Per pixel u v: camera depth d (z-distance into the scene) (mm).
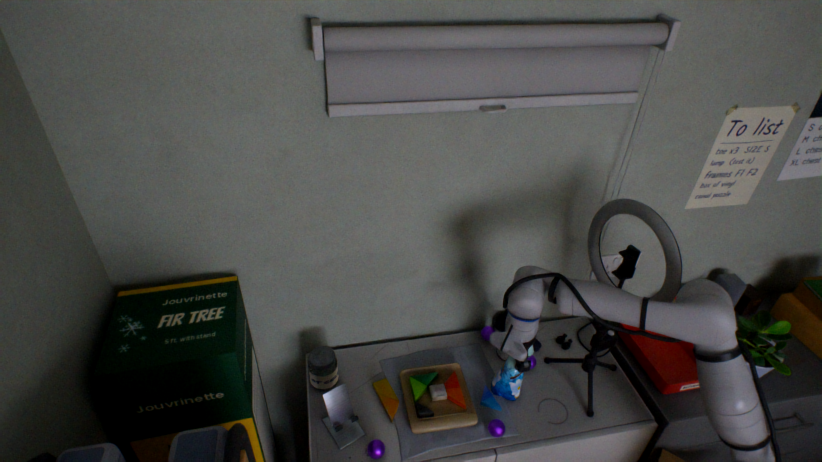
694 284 898
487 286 1427
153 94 933
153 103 943
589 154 1225
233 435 720
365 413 1262
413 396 1286
